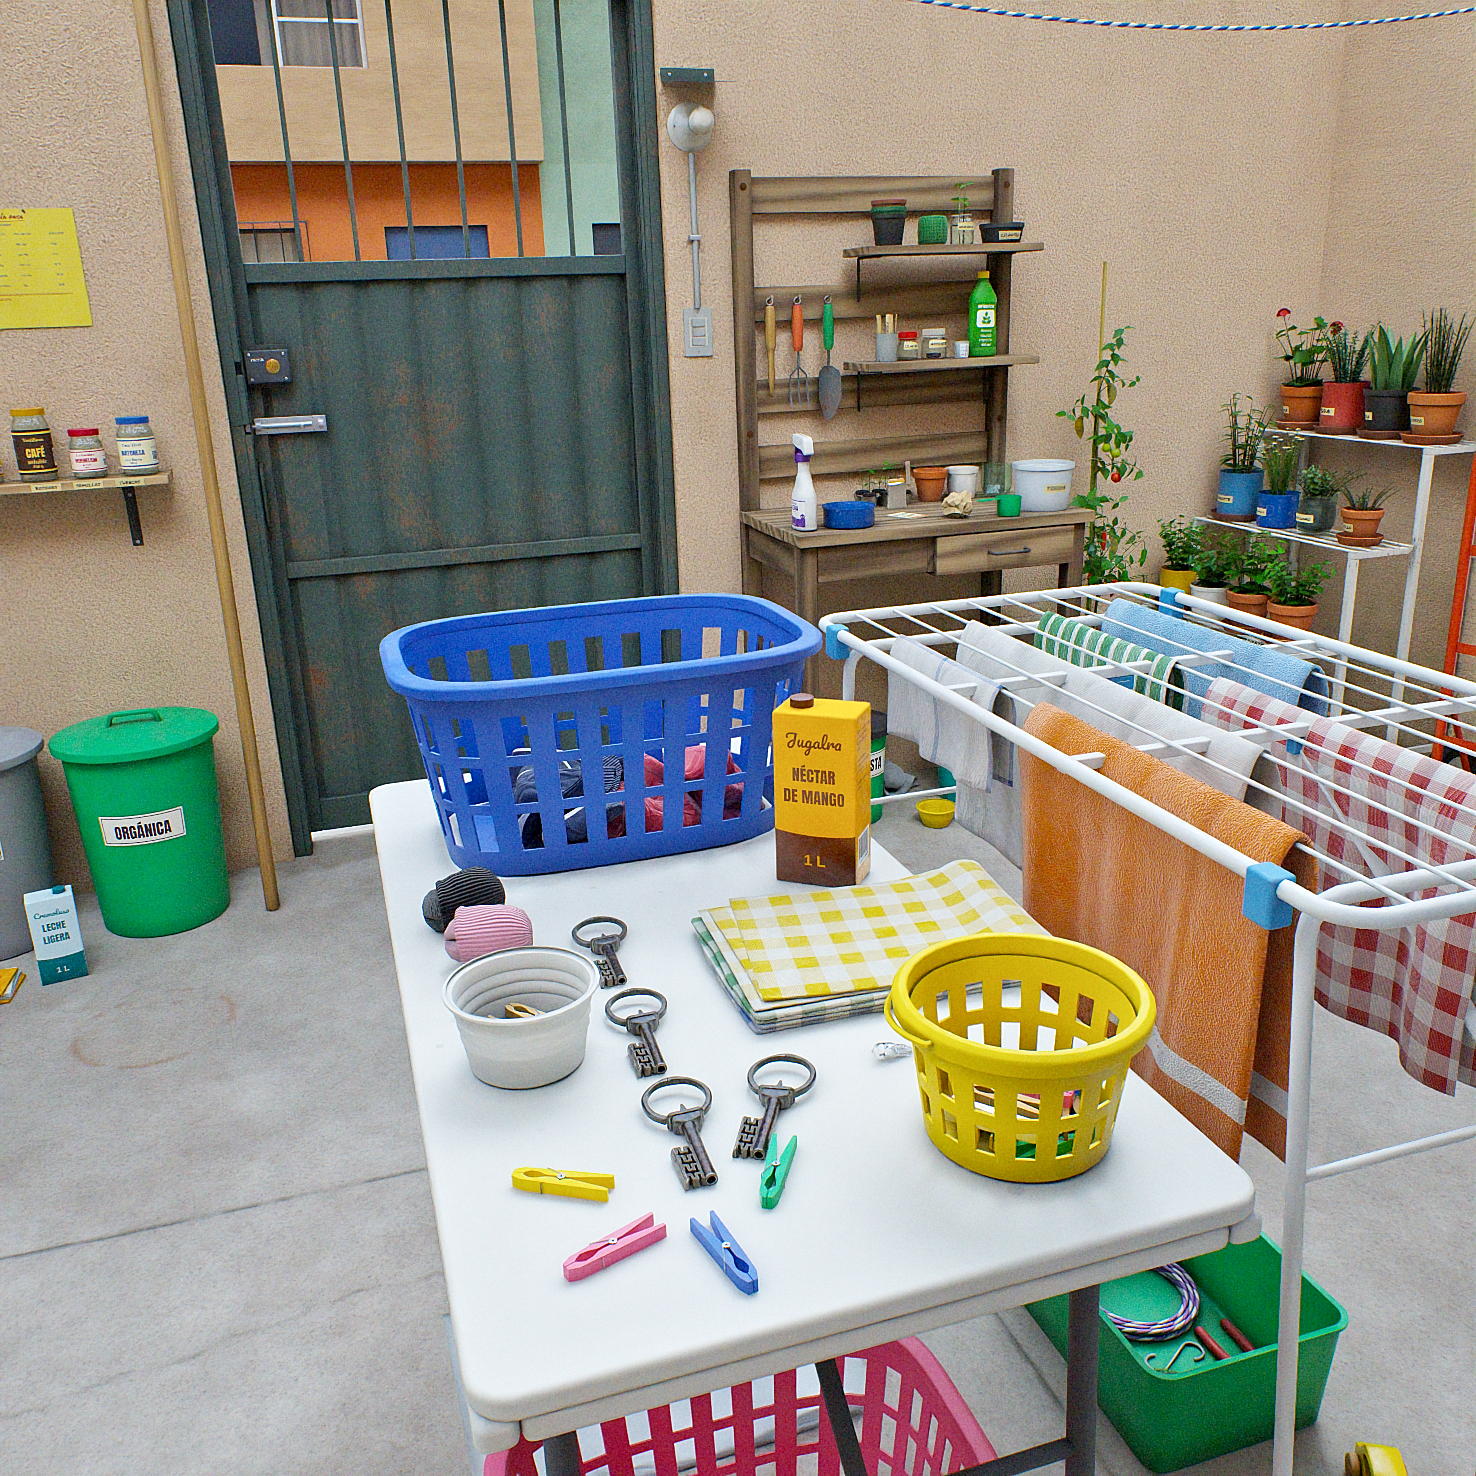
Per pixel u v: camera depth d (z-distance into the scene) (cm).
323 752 347.6
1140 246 365.1
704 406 340.1
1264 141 367.5
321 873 332.9
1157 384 379.2
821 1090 104.9
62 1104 237.6
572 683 135.9
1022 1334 177.3
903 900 131.7
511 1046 104.0
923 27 329.5
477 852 145.2
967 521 319.7
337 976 280.4
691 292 330.7
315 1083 241.4
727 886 142.4
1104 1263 88.4
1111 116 351.5
